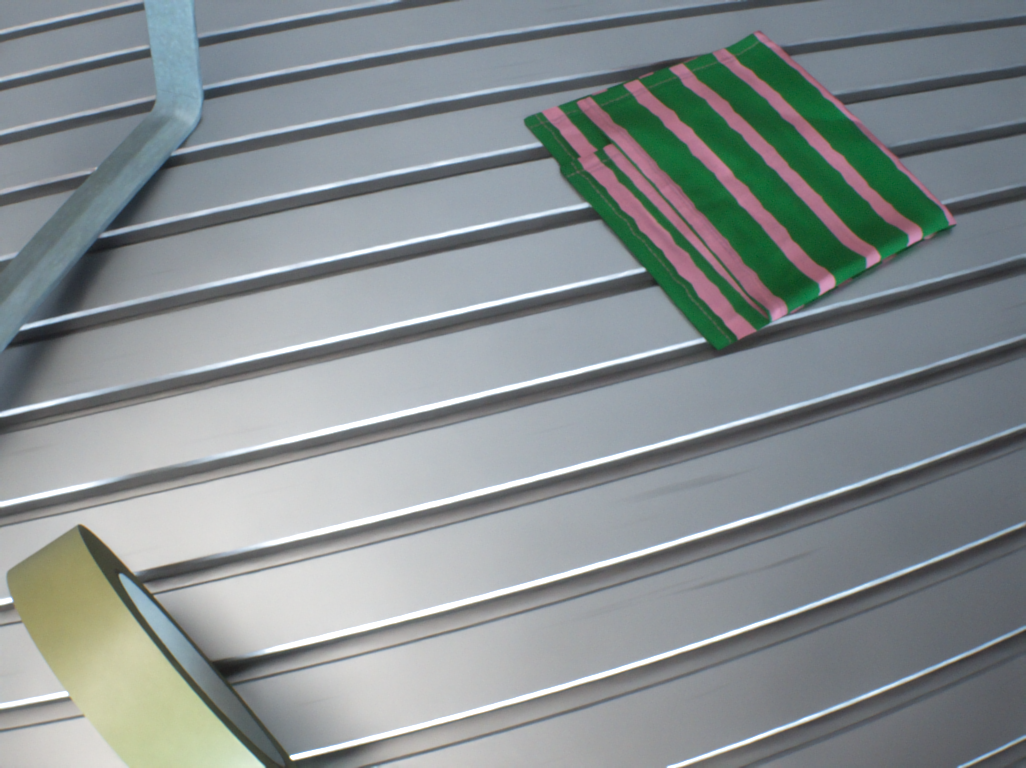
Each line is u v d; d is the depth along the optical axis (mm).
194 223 434
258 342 396
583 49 495
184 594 339
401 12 505
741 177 447
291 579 344
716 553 356
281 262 417
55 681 318
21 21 496
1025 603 345
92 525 350
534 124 463
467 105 481
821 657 334
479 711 322
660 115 467
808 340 406
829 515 377
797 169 452
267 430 375
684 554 367
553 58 490
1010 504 368
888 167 452
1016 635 350
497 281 416
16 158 444
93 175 423
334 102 468
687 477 371
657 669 342
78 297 404
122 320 412
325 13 505
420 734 327
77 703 211
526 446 376
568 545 355
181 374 387
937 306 419
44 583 236
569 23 507
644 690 327
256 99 468
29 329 397
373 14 515
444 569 349
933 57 509
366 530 367
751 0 528
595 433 380
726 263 421
